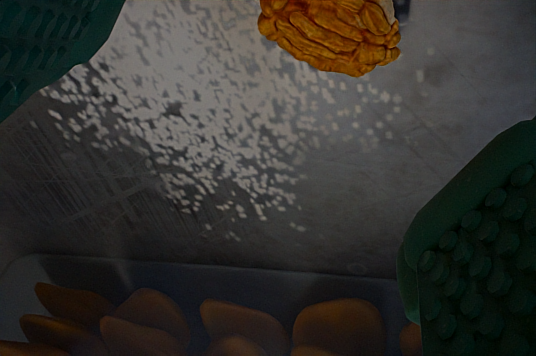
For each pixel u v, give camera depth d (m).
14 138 0.170
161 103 0.144
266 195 0.160
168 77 0.138
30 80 0.065
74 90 0.149
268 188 0.158
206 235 0.181
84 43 0.075
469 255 0.074
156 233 0.187
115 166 0.168
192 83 0.137
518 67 0.114
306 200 0.158
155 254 0.196
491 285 0.066
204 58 0.131
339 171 0.147
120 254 0.202
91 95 0.149
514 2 0.106
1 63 0.051
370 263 0.170
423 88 0.123
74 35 0.068
